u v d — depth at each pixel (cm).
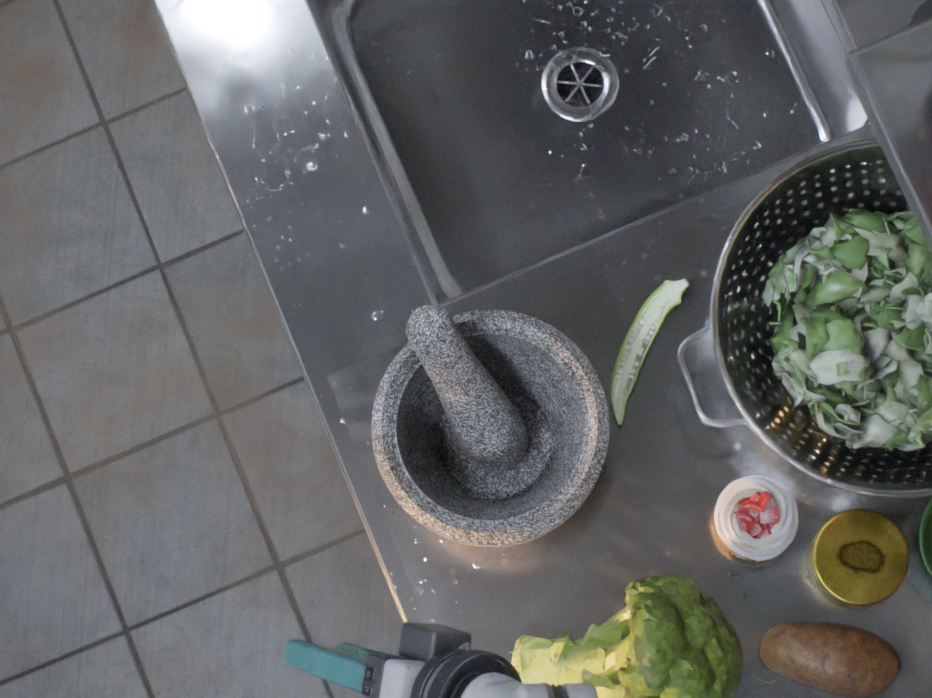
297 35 186.6
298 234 183.5
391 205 183.4
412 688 137.0
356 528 264.5
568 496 164.5
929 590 174.6
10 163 276.0
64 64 277.5
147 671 263.5
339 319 182.0
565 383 170.8
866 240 172.3
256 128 185.4
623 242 181.4
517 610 176.8
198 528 266.0
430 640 138.7
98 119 275.9
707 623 164.3
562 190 202.1
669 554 176.6
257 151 185.0
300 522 265.1
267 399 268.1
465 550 177.9
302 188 184.2
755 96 202.2
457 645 139.7
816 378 172.0
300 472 266.2
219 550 265.3
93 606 265.2
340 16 206.2
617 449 178.4
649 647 161.2
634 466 178.1
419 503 165.3
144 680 263.4
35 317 272.1
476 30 205.4
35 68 277.7
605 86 203.5
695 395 167.7
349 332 181.7
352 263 182.7
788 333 172.7
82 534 266.9
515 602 176.9
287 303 182.6
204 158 274.1
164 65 276.5
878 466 171.7
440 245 201.9
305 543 264.7
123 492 267.4
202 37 187.2
